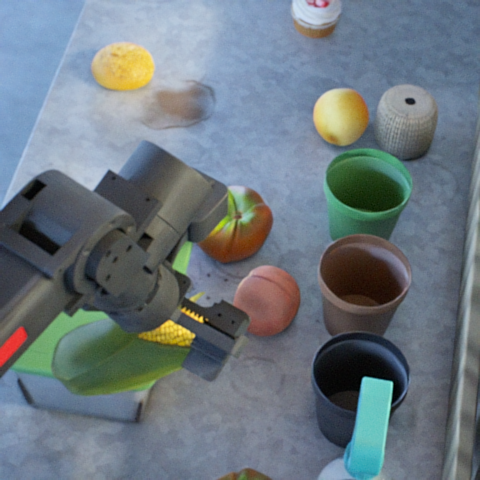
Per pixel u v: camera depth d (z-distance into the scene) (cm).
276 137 160.6
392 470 133.4
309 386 138.3
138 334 105.6
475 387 129.2
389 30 176.5
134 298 92.1
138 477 128.5
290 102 164.9
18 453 128.2
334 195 151.0
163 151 90.4
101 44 166.3
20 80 282.1
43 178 83.7
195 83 164.4
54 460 128.3
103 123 157.7
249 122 161.5
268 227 145.4
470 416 127.0
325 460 132.9
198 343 100.1
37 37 291.3
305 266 148.5
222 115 161.6
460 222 156.4
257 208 145.2
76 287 83.2
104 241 82.8
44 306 81.8
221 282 145.3
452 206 157.8
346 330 139.7
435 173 160.9
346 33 174.7
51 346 125.1
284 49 170.9
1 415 130.6
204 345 100.0
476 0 183.3
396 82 170.2
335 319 139.0
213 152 157.5
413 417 137.8
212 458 131.1
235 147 158.5
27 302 80.0
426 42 176.1
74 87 160.8
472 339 132.9
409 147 158.9
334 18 171.6
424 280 149.9
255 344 140.7
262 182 155.6
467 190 159.9
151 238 90.1
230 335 100.0
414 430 136.8
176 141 157.7
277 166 157.6
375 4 179.4
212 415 134.3
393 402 134.1
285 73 168.1
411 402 139.0
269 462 131.8
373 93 168.2
